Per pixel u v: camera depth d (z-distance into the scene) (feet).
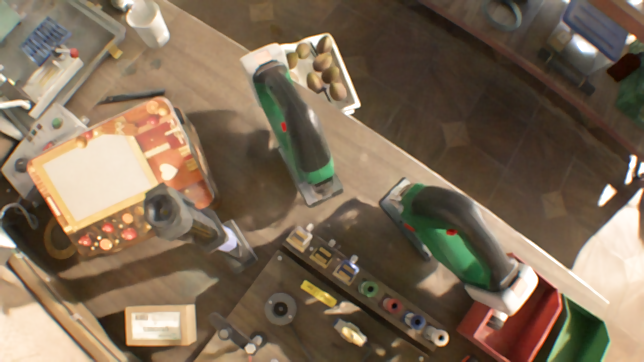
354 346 2.066
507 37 5.053
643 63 4.488
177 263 2.220
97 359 1.791
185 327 1.965
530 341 1.957
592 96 4.838
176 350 2.078
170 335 1.947
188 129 2.172
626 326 4.564
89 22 2.698
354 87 5.486
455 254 1.901
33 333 1.595
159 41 2.561
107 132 1.757
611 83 4.921
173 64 2.592
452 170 5.169
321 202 2.153
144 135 1.817
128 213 1.929
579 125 5.423
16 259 1.919
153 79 2.558
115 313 2.123
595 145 5.337
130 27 2.685
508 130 5.358
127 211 1.924
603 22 4.439
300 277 2.167
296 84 2.558
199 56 2.611
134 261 2.214
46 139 2.210
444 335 1.900
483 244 1.602
